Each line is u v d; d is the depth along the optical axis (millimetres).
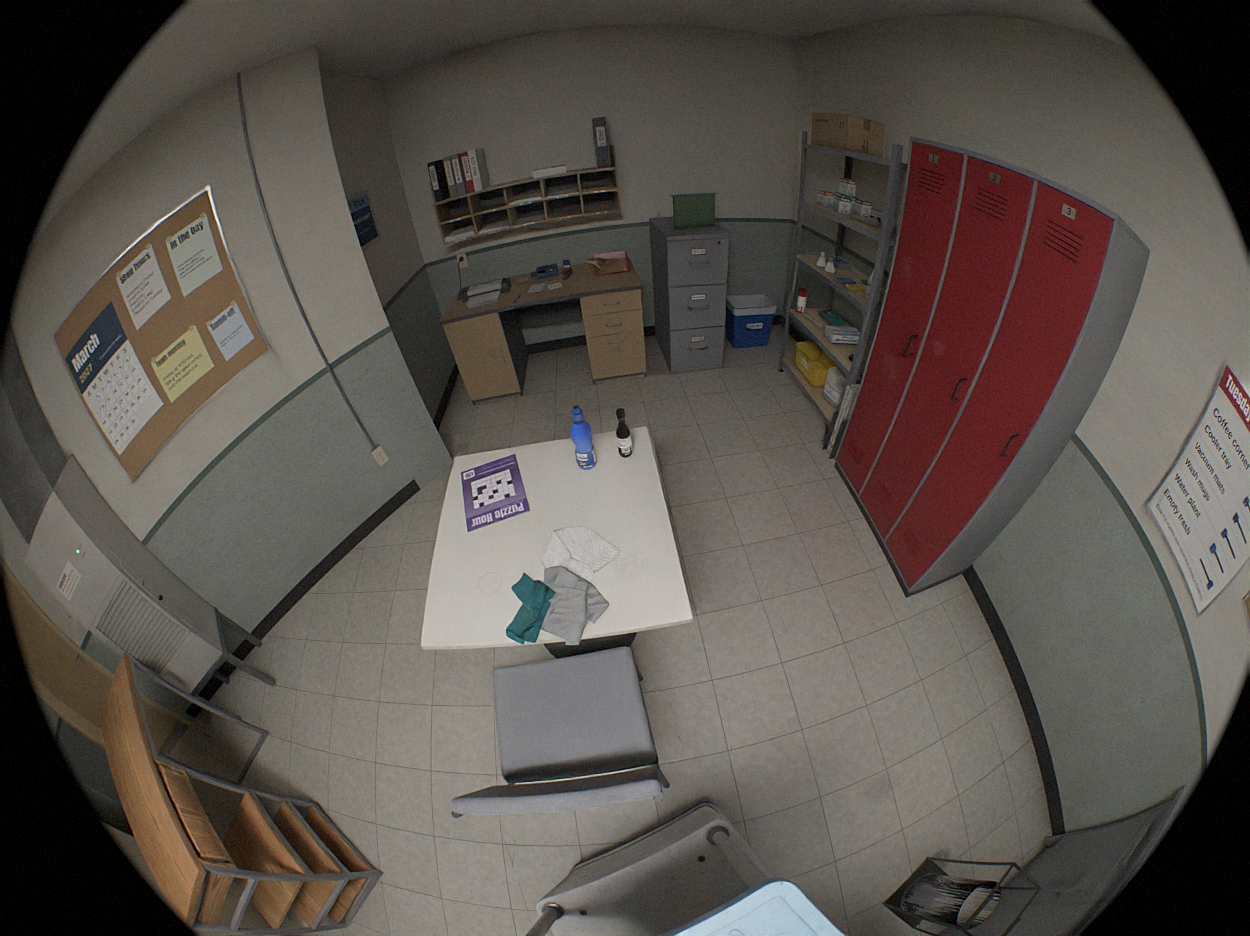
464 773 1178
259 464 1347
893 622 1495
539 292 2440
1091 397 732
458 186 2004
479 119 1886
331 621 1642
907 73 981
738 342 3105
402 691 1415
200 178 557
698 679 1451
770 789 1096
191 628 885
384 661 1512
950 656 1313
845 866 794
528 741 921
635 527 1117
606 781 672
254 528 1391
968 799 820
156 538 860
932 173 890
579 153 2210
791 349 3118
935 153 829
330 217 1193
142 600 631
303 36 454
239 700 1198
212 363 983
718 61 1763
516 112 1908
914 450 1425
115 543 551
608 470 1277
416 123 1778
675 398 2725
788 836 944
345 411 1689
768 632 1562
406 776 1133
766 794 1084
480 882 834
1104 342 558
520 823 1044
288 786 944
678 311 2553
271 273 1083
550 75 1748
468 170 1947
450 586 1007
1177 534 346
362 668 1474
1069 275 525
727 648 1533
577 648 1565
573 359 3194
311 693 1338
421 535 2041
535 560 1059
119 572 519
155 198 400
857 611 1566
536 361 3228
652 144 2223
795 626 1564
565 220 2561
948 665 1287
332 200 1156
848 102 1513
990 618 1347
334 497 1787
